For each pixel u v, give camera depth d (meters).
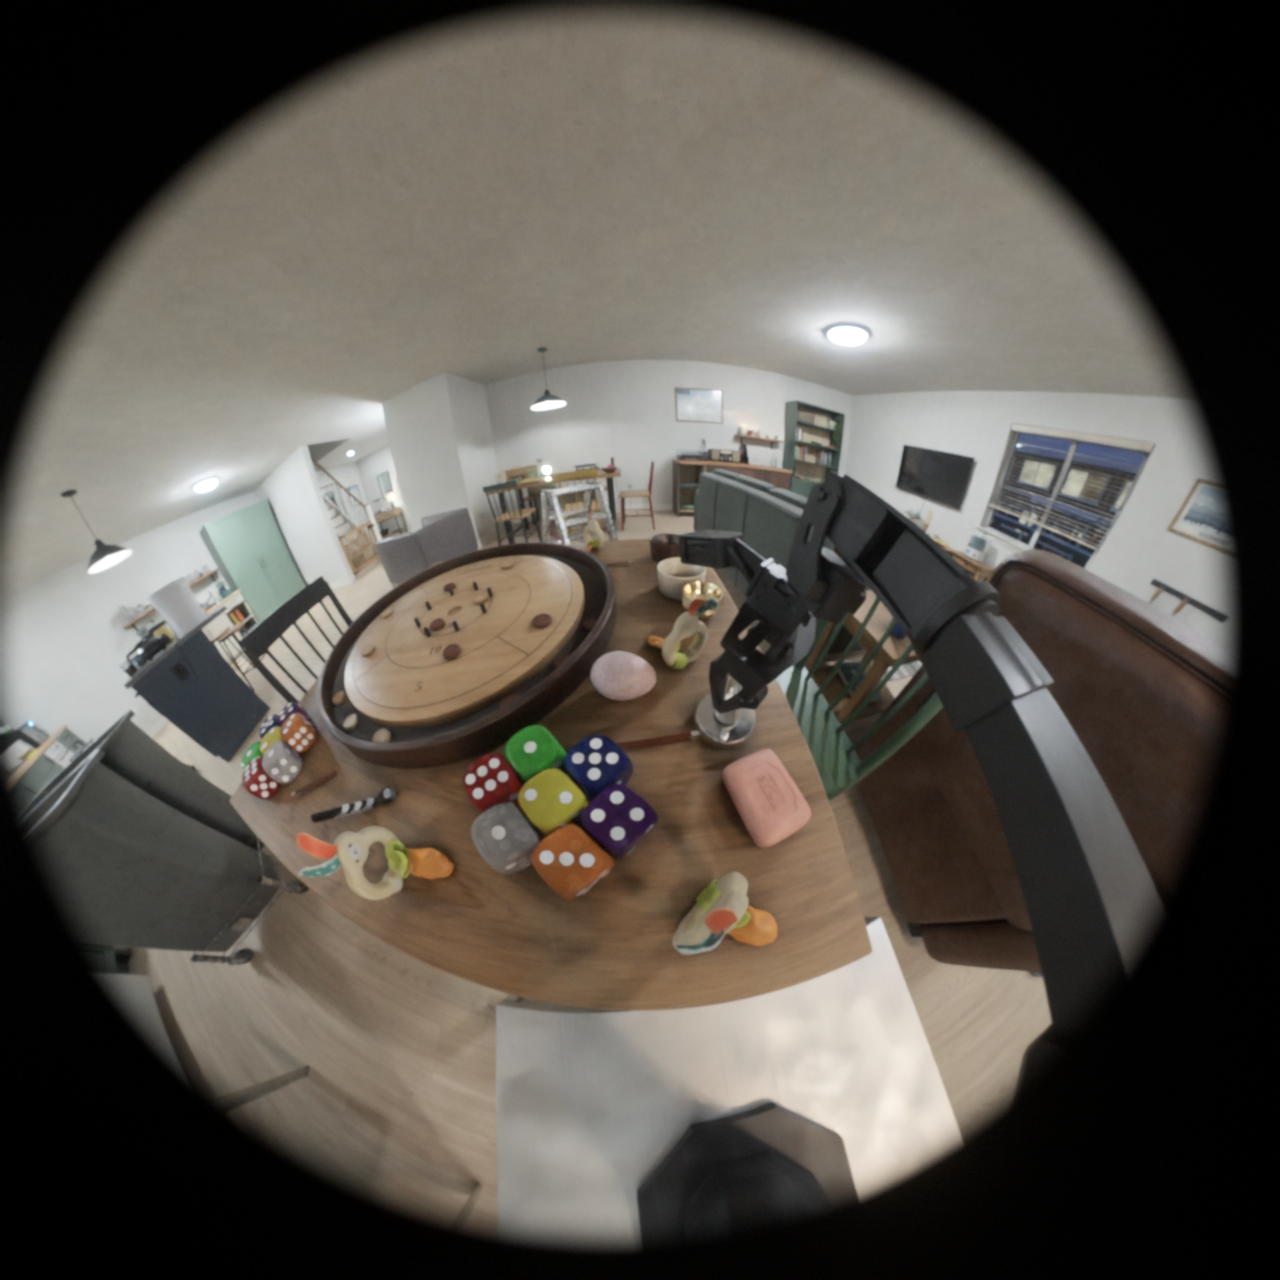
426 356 1.427
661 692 0.333
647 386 2.916
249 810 0.124
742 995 0.067
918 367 0.901
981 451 0.866
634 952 0.110
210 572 1.286
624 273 0.858
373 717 0.278
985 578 1.145
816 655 0.959
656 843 0.188
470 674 0.344
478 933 0.115
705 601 0.292
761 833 0.162
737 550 0.201
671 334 1.824
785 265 0.544
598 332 1.777
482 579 0.601
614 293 1.097
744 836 0.179
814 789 0.197
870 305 0.560
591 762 0.215
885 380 1.466
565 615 0.444
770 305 0.994
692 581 0.472
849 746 0.455
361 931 0.312
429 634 0.424
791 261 0.497
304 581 3.124
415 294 0.627
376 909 0.107
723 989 0.074
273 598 2.380
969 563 1.227
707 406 3.021
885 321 0.624
